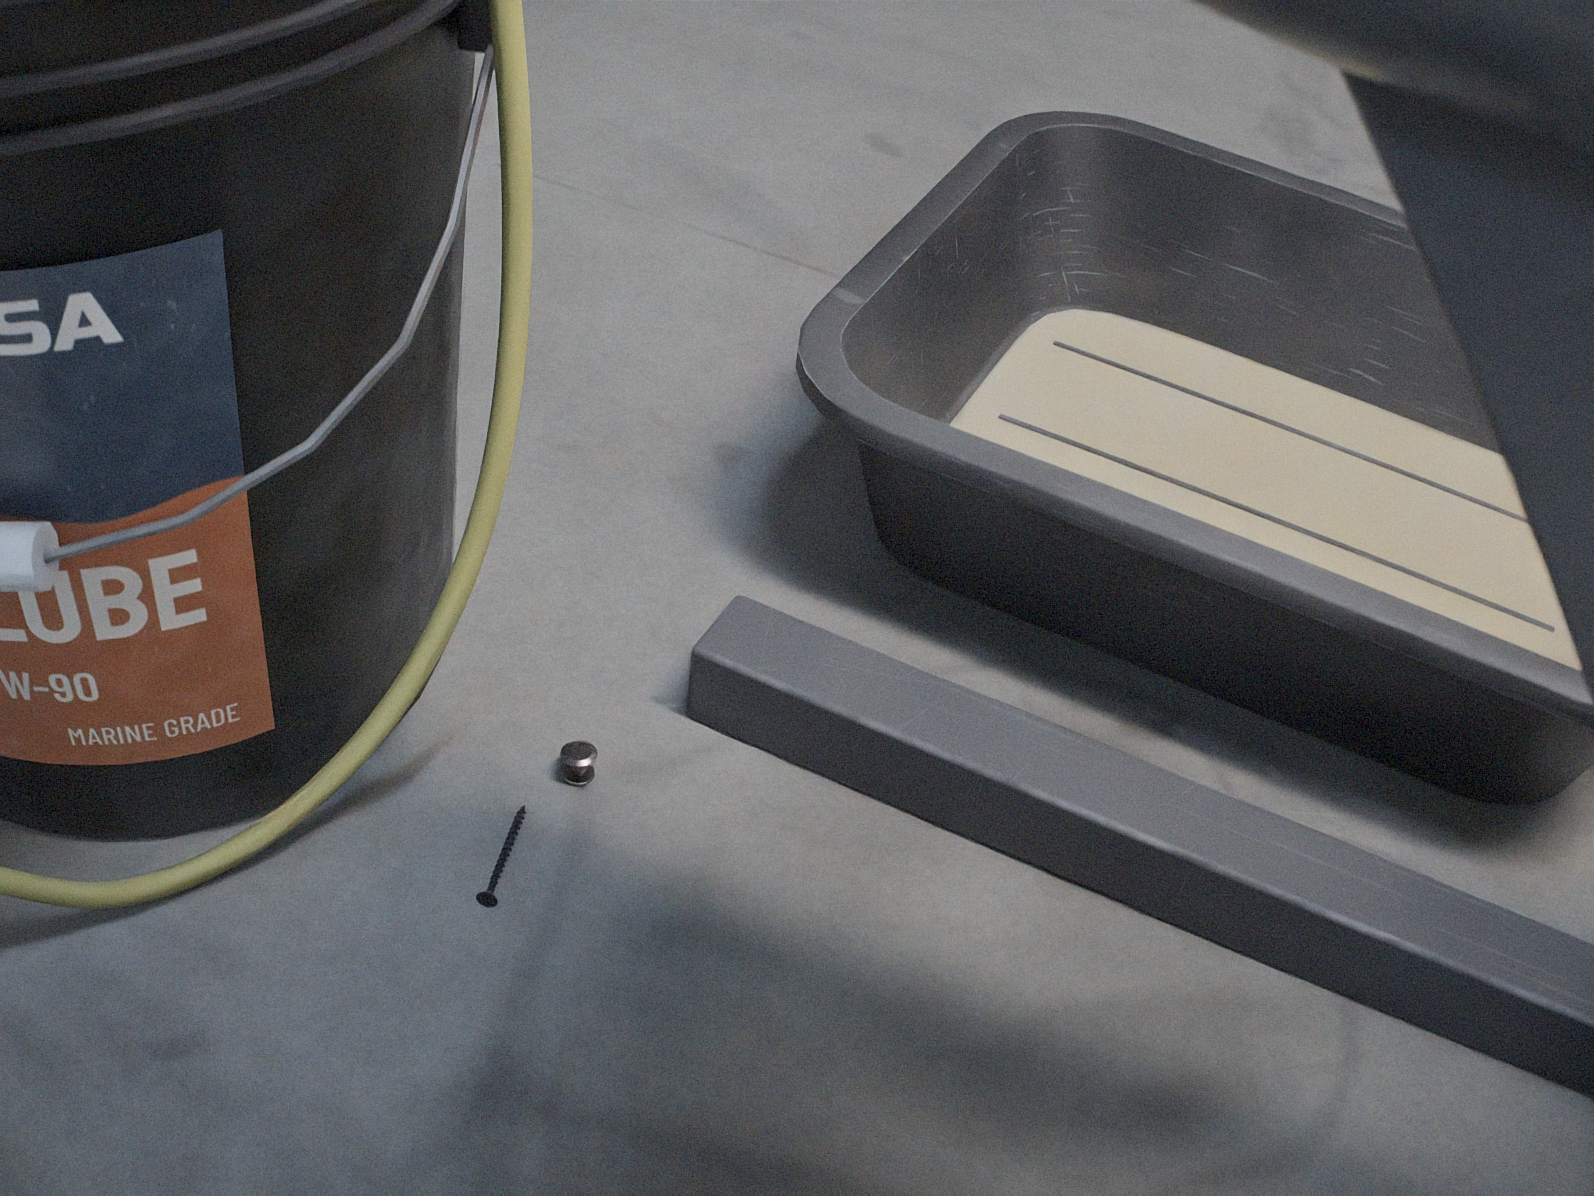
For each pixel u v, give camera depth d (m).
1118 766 0.675
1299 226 0.912
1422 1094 0.618
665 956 0.639
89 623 0.563
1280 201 0.911
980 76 1.201
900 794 0.696
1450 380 0.910
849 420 0.719
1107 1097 0.610
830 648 0.708
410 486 0.633
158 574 0.558
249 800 0.658
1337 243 0.907
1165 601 0.730
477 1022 0.610
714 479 0.844
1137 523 0.681
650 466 0.847
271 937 0.627
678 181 1.051
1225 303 0.948
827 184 1.065
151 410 0.512
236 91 0.456
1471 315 0.268
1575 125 0.217
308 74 0.466
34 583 0.508
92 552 0.542
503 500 0.819
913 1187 0.577
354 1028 0.602
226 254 0.492
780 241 1.010
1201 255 0.942
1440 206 0.260
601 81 1.143
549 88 1.130
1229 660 0.738
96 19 0.420
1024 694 0.756
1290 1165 0.593
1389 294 0.906
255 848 0.642
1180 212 0.937
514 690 0.731
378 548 0.628
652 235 1.003
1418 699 0.698
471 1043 0.603
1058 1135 0.597
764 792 0.702
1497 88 0.218
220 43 0.441
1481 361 0.272
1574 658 0.798
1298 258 0.919
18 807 0.638
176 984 0.607
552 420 0.867
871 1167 0.582
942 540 0.771
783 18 1.243
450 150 0.567
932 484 0.746
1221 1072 0.621
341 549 0.609
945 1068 0.614
